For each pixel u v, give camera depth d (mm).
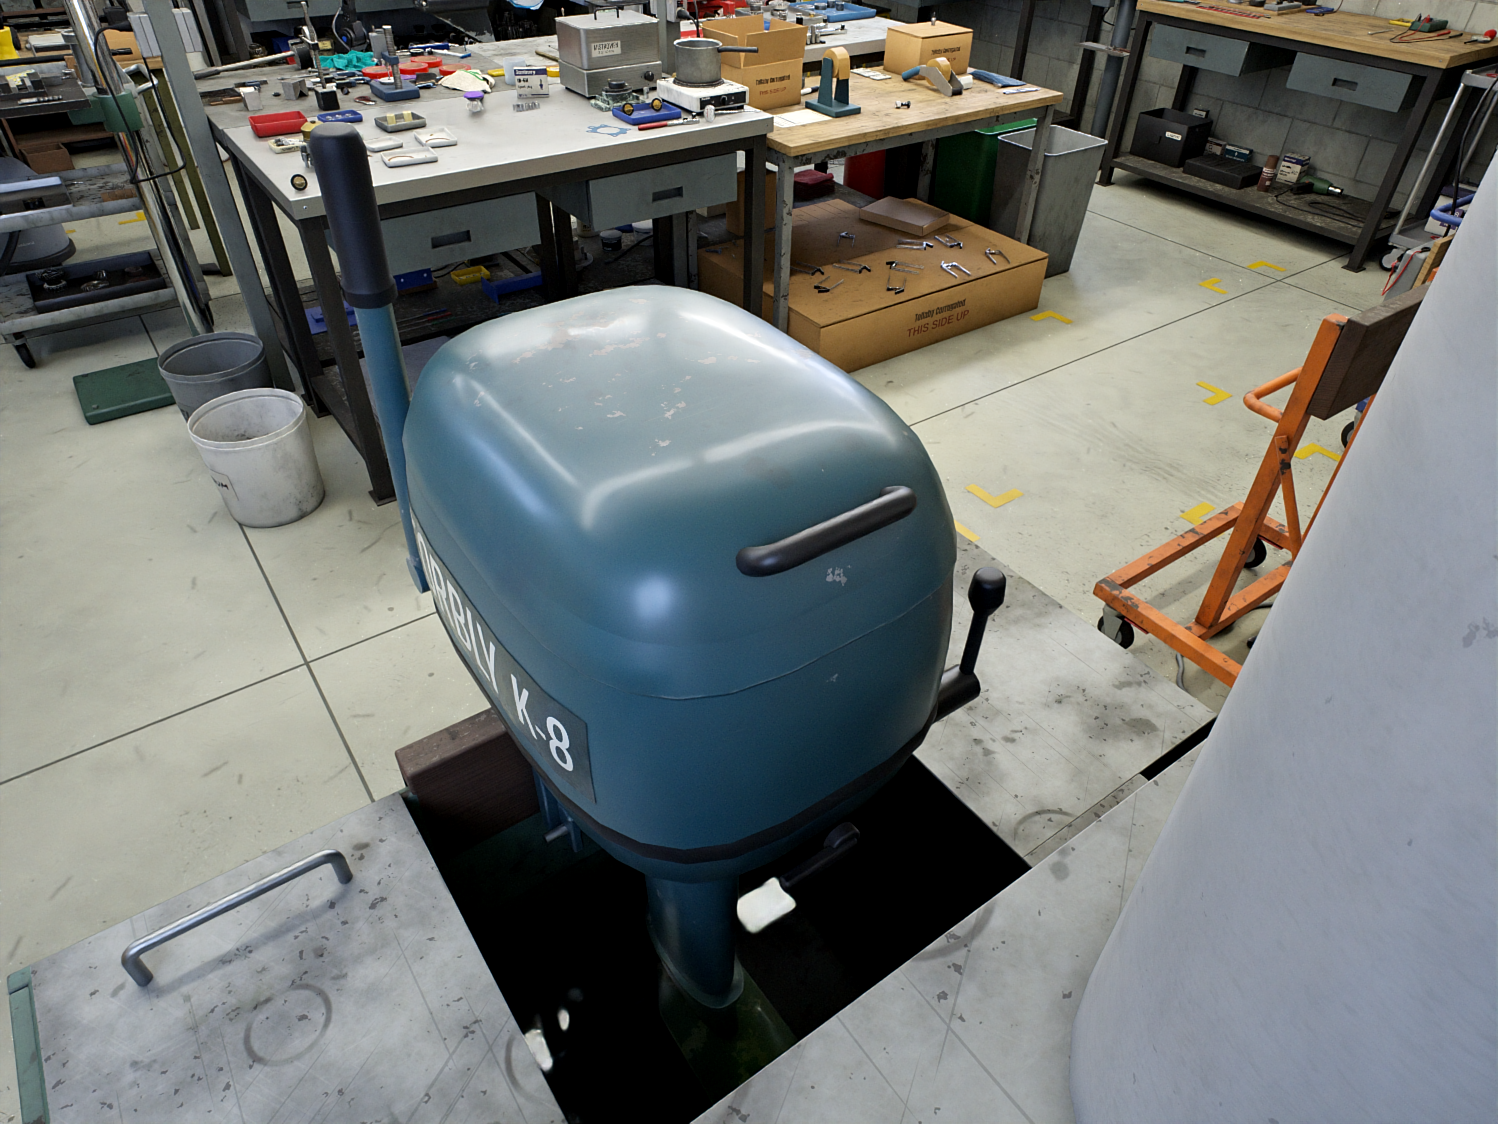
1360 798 212
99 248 4292
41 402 3238
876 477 552
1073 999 421
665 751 535
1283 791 240
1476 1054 201
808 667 539
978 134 4038
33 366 3407
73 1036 726
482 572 583
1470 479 179
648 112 2887
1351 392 1827
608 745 546
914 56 3672
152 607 2454
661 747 533
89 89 3062
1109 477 3006
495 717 950
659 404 572
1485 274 181
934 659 623
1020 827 890
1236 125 5136
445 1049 724
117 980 761
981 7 6179
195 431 2626
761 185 3028
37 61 3225
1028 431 3214
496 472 566
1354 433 2198
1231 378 3535
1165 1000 304
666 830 580
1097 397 3404
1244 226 4793
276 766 2068
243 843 1918
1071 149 4097
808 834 656
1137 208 4972
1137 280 4233
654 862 612
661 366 605
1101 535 2770
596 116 2852
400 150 2506
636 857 618
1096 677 1043
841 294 3495
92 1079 703
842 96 3322
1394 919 208
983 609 702
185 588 2514
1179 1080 299
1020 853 868
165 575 2553
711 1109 383
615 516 510
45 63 3443
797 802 603
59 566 2574
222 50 5519
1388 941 211
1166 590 2584
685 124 2800
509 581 556
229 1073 708
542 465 545
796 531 518
